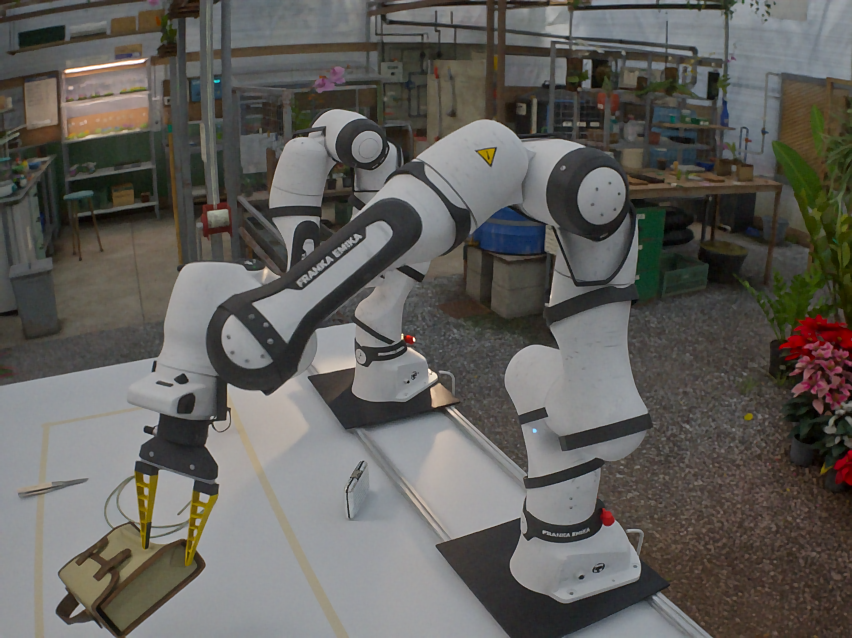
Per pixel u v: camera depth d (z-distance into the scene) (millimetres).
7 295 4271
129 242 6128
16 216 4118
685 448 2888
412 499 1303
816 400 2528
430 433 1574
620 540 1061
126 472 1372
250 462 1441
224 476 1385
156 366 739
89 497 1274
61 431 1511
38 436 1479
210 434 1542
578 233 786
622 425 862
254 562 1138
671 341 4004
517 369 1013
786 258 5837
